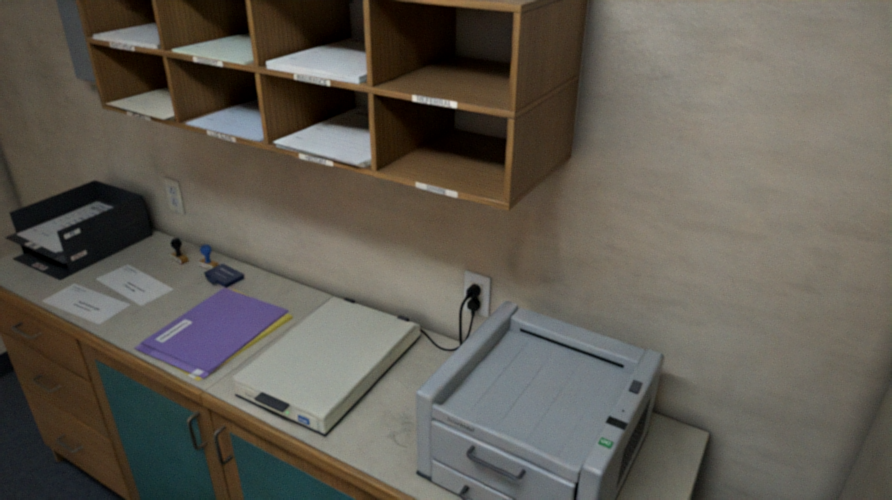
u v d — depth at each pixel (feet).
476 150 4.171
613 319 4.587
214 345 5.286
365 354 4.974
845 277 3.661
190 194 6.588
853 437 4.029
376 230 5.431
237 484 5.272
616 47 3.789
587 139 4.123
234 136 4.376
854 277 3.636
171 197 6.743
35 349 6.375
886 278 3.551
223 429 4.932
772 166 3.618
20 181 8.439
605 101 3.959
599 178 4.192
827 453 4.165
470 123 4.475
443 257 5.171
